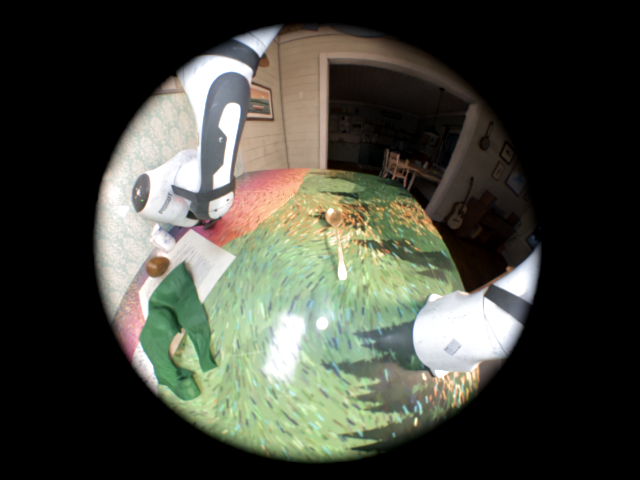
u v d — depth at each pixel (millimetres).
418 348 127
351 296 220
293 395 99
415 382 89
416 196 2461
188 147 339
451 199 1342
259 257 282
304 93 864
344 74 1108
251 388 98
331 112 3079
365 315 193
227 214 421
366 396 92
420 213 426
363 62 429
